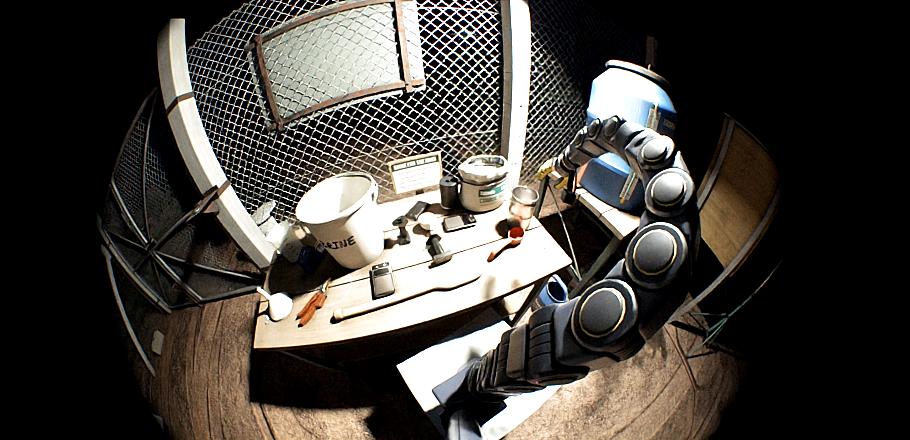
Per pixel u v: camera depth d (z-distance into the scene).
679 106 1.181
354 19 0.506
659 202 0.086
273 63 0.491
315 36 0.497
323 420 0.661
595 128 0.221
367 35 0.592
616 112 0.535
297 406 0.691
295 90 0.648
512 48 0.700
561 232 1.608
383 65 0.731
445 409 0.302
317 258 0.687
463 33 25.186
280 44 0.439
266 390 0.708
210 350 0.760
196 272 1.468
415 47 0.705
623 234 0.645
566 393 0.719
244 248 0.931
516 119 0.996
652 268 0.075
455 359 0.539
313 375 0.876
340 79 0.708
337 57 0.620
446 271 0.600
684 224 0.062
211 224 2.452
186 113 0.279
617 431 0.399
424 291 0.559
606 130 0.189
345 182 0.652
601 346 0.082
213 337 0.872
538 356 0.123
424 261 0.656
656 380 0.510
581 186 0.919
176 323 0.761
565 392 0.725
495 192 0.744
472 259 0.645
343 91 0.757
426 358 0.547
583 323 0.103
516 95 0.889
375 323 0.505
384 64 0.729
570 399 0.684
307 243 0.758
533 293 0.757
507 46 0.723
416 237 0.737
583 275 1.055
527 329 0.166
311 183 2.759
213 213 0.723
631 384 0.593
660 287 0.066
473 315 0.966
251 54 0.385
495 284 0.571
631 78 0.401
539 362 0.118
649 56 0.684
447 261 0.648
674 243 0.065
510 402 0.415
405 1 0.502
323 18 0.439
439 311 0.525
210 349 0.768
